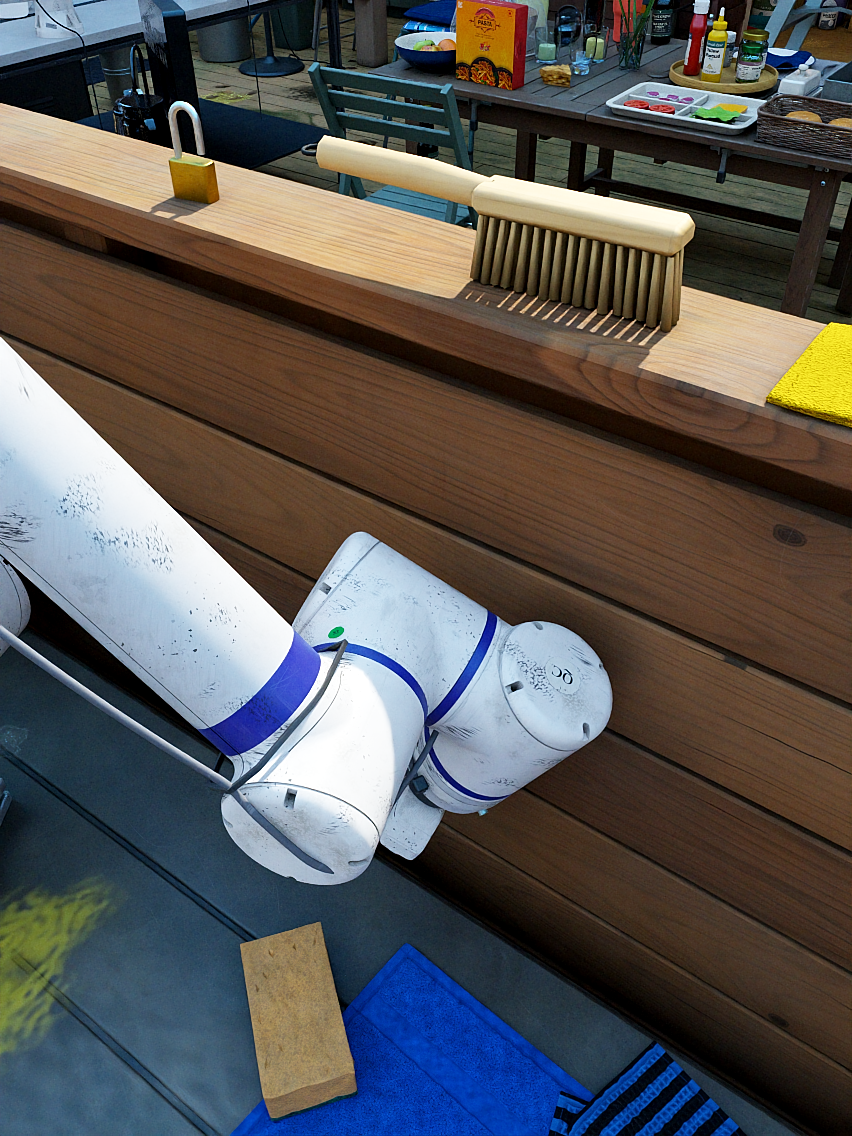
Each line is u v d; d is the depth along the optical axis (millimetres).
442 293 678
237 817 586
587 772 883
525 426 701
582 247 631
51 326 1019
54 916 990
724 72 2862
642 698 785
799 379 570
